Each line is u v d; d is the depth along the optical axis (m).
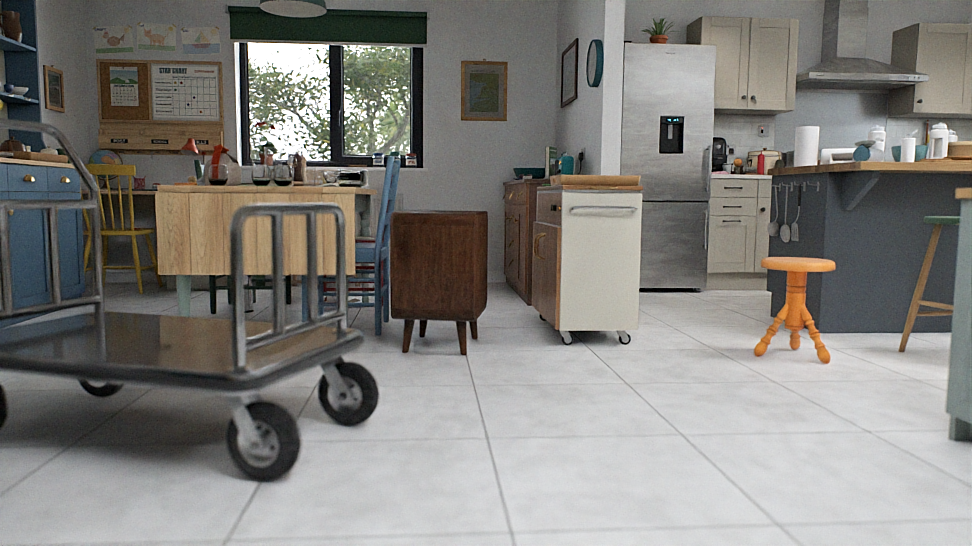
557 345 3.467
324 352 2.010
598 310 3.423
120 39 5.574
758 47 5.652
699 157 5.319
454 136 5.859
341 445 2.053
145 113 5.630
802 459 1.978
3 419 2.049
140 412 2.344
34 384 2.672
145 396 2.529
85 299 2.450
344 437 2.121
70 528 1.530
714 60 5.254
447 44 5.780
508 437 2.135
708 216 5.371
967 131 6.200
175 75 5.622
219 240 3.273
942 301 3.882
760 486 1.789
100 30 5.556
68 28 5.288
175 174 5.713
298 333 1.981
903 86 5.885
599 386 2.722
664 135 5.327
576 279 3.399
